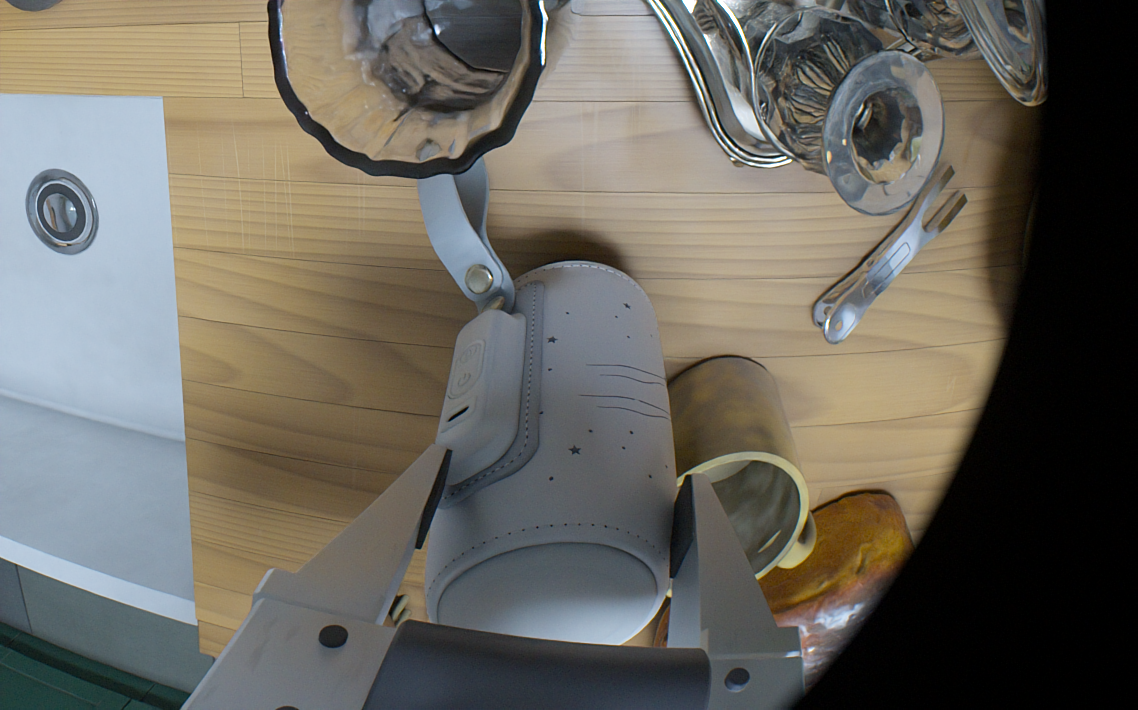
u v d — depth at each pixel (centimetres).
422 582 40.8
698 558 14.3
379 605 15.2
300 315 42.9
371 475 41.8
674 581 15.6
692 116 31.1
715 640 11.0
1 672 179.7
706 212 31.1
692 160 31.3
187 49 44.2
